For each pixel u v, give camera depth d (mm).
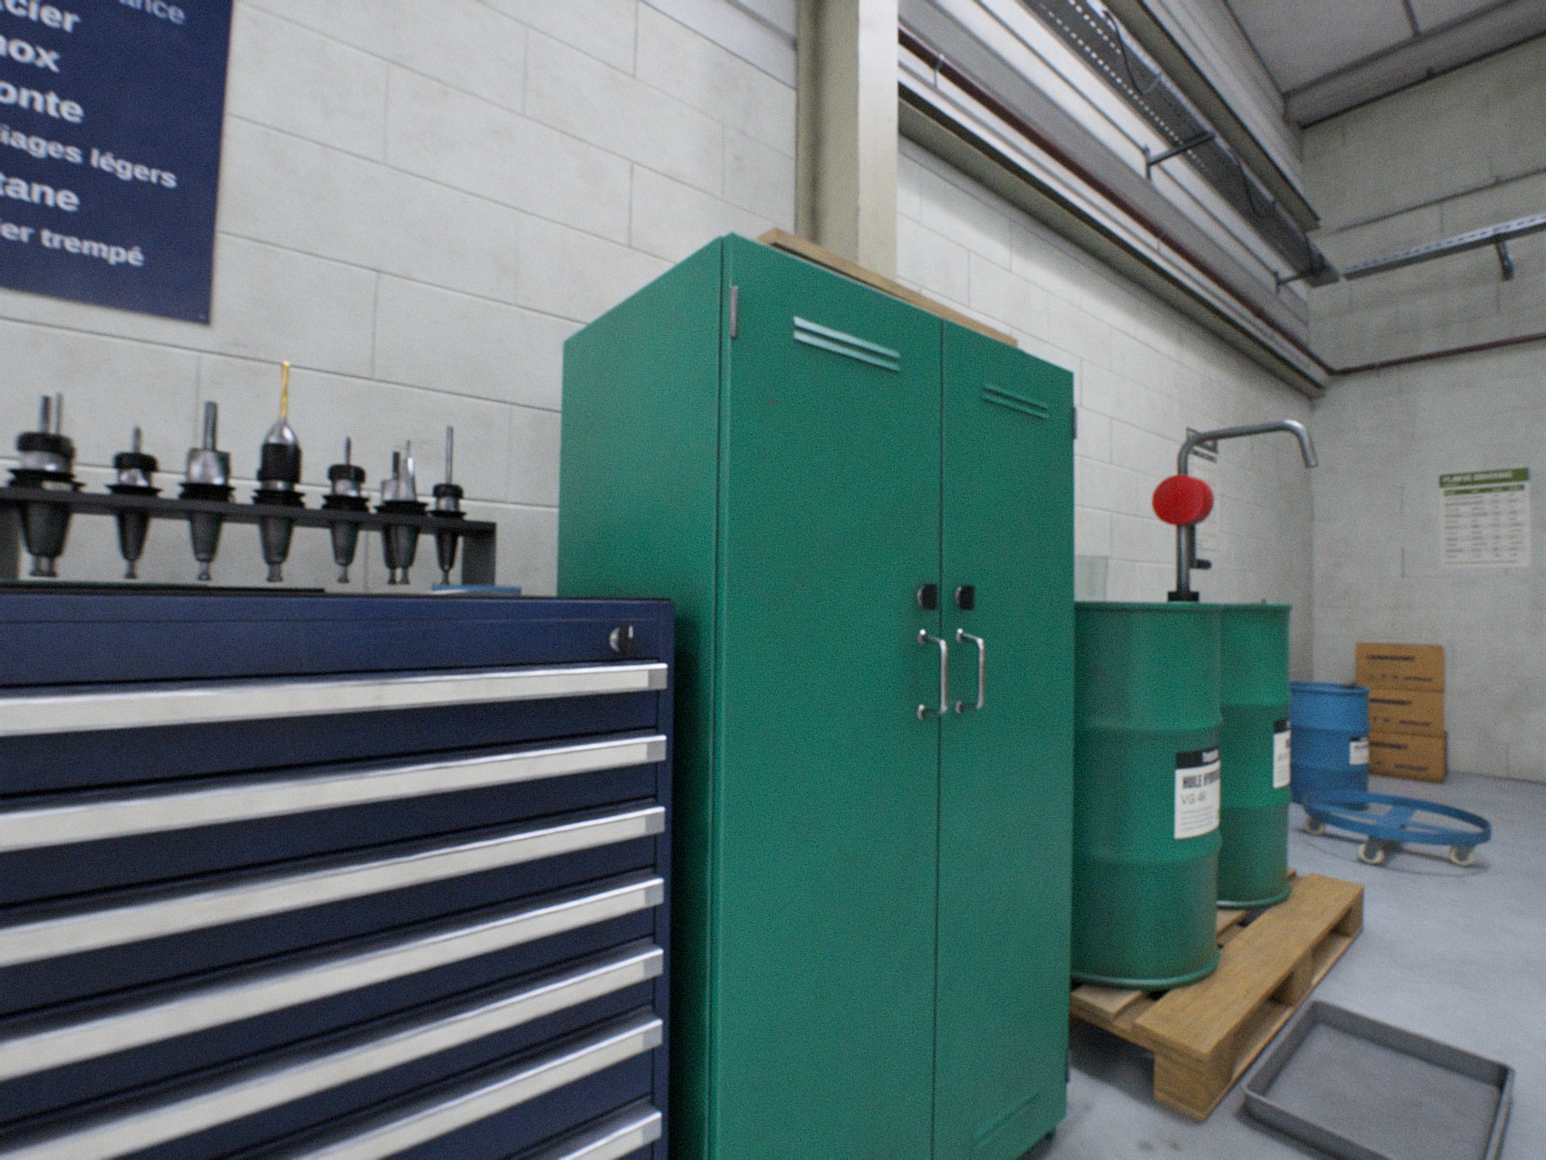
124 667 526
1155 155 3244
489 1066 692
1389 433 4563
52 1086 492
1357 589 4679
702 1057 838
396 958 615
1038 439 1258
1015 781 1200
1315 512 4878
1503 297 4128
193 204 1097
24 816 469
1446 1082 1441
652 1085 810
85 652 512
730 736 832
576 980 720
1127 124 3172
